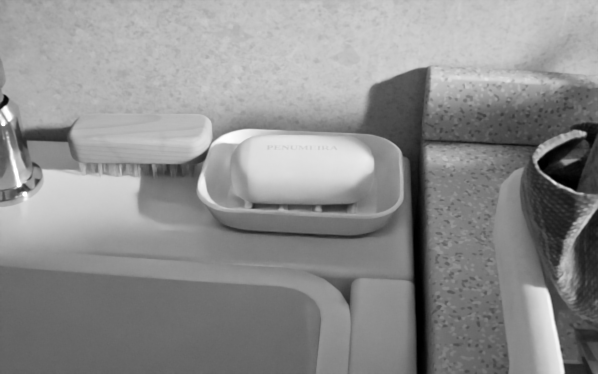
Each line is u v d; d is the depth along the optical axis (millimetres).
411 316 418
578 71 495
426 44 496
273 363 473
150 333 469
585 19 473
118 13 502
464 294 401
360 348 399
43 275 452
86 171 528
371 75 513
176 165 528
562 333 377
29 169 506
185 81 528
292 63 513
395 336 405
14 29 515
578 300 235
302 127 541
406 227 478
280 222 459
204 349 472
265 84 524
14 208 495
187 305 453
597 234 248
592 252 243
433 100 499
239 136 523
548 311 224
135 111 546
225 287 442
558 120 498
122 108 546
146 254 459
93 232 476
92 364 491
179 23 503
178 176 523
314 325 436
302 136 493
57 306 465
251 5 491
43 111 553
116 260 455
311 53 507
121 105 544
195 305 452
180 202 500
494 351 369
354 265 450
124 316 464
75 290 456
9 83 541
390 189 488
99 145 500
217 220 485
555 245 222
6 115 475
